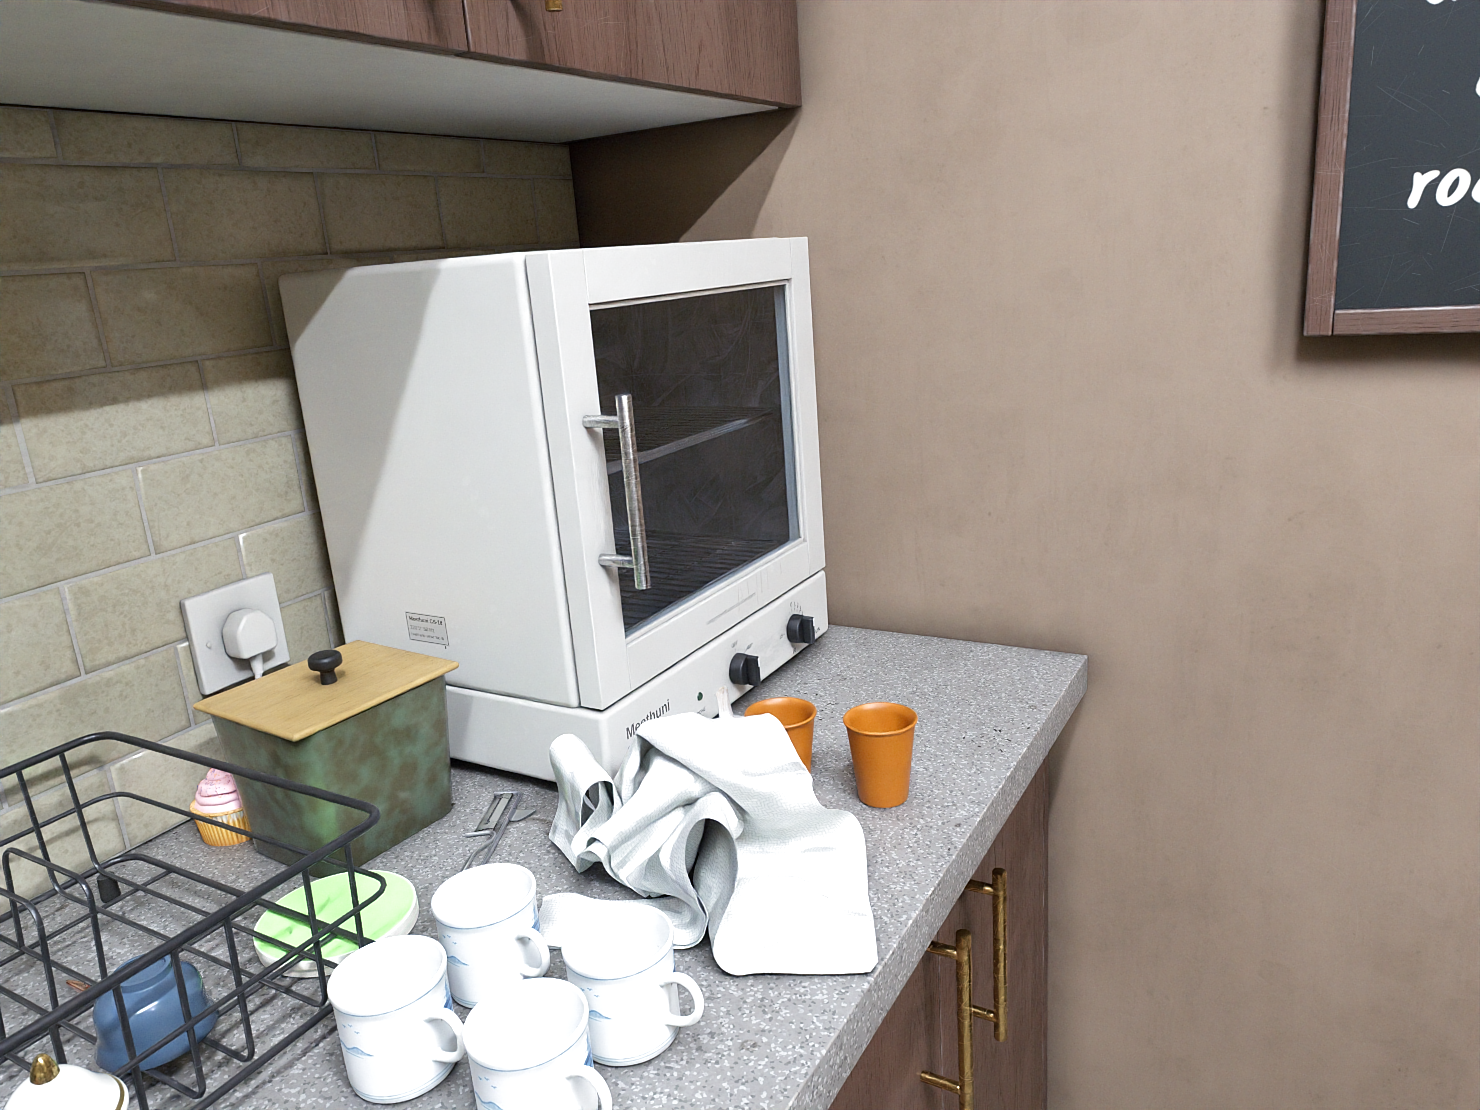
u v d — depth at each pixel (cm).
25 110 77.1
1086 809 118.4
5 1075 63.4
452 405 84.9
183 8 55.1
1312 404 96.4
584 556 82.5
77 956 74.4
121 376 84.3
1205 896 114.2
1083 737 116.3
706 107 106.6
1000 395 110.6
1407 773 100.8
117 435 84.4
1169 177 97.3
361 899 75.8
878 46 107.3
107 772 85.9
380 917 73.4
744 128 117.0
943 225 108.8
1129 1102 125.9
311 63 70.7
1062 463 109.3
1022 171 103.5
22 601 79.3
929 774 90.4
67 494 81.5
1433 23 83.0
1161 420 103.3
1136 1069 124.2
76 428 81.6
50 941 76.5
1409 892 103.6
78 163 80.5
